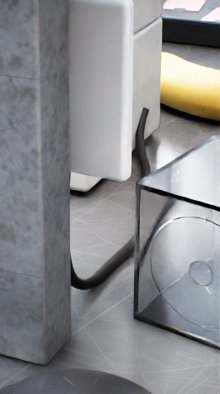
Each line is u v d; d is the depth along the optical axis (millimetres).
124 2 458
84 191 681
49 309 504
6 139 470
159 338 536
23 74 454
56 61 464
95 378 408
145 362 517
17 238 489
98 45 469
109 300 569
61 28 463
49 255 493
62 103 477
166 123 803
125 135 482
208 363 516
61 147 484
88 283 570
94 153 491
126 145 484
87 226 648
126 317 554
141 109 740
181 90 798
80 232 641
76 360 518
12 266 496
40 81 454
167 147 761
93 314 556
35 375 427
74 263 606
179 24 973
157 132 787
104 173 493
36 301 498
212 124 802
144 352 525
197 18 1048
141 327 545
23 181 475
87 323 548
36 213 479
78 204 676
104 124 483
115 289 580
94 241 630
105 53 469
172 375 507
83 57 474
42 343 507
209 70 800
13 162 473
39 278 492
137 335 538
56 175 485
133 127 732
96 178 688
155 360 518
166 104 821
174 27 977
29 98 457
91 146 490
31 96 456
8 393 429
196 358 520
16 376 506
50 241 492
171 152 753
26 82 455
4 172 477
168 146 763
